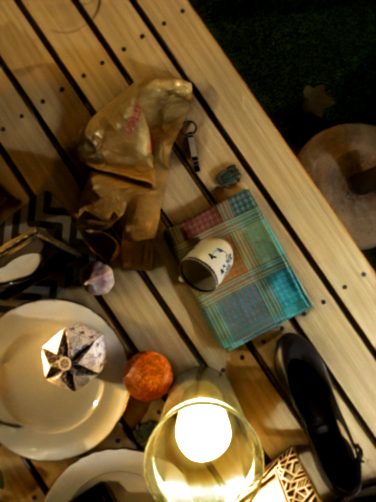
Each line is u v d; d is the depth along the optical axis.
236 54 1.495
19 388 0.695
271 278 0.695
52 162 0.714
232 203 0.698
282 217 0.716
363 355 0.703
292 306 0.689
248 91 0.719
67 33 0.723
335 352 0.703
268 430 0.699
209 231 0.699
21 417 0.689
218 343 0.704
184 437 0.571
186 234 0.698
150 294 0.706
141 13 0.737
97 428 0.684
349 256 0.709
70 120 0.718
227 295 0.695
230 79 0.720
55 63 0.721
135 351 0.716
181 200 0.712
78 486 0.683
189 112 0.718
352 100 1.489
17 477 0.696
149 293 0.706
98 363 0.639
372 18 1.499
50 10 0.724
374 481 0.686
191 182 0.713
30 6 0.724
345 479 0.621
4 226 0.706
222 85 0.720
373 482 0.686
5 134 0.716
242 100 0.719
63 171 0.714
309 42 1.496
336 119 1.480
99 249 0.707
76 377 0.626
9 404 0.689
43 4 0.725
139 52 0.722
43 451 0.682
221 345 0.686
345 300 0.706
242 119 0.717
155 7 0.724
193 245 0.698
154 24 0.723
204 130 0.717
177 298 0.707
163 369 0.654
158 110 0.708
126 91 0.703
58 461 0.697
